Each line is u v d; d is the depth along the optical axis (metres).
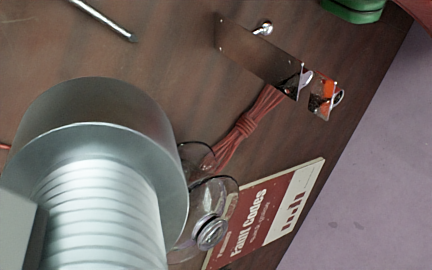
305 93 0.632
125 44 0.386
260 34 0.455
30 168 0.073
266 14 0.489
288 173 0.706
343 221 0.847
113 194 0.067
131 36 0.377
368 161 0.818
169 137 0.085
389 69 0.793
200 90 0.482
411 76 0.771
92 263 0.053
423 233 0.762
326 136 0.751
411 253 0.774
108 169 0.071
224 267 0.731
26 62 0.333
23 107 0.351
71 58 0.358
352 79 0.708
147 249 0.060
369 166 0.817
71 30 0.345
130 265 0.057
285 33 0.530
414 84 0.768
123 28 0.368
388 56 0.756
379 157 0.806
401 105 0.782
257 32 0.447
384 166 0.801
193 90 0.474
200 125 0.512
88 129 0.072
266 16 0.491
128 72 0.404
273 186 0.694
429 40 0.752
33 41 0.328
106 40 0.371
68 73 0.363
